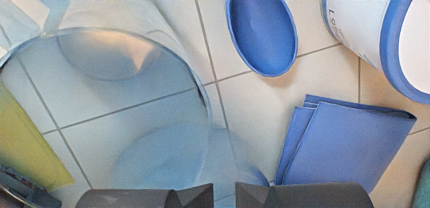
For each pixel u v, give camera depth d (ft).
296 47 0.977
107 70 1.018
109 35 0.971
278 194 0.247
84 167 1.156
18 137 1.046
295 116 1.211
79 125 1.079
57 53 0.961
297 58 1.153
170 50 1.035
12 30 0.906
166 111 1.130
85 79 1.015
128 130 1.129
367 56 0.914
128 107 1.090
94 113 1.072
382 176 1.548
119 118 1.101
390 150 1.370
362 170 1.401
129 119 1.111
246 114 1.211
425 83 0.847
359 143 1.324
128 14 0.957
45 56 0.957
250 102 1.191
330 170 1.357
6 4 0.874
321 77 1.213
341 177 1.391
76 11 0.921
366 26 0.848
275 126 1.267
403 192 1.641
